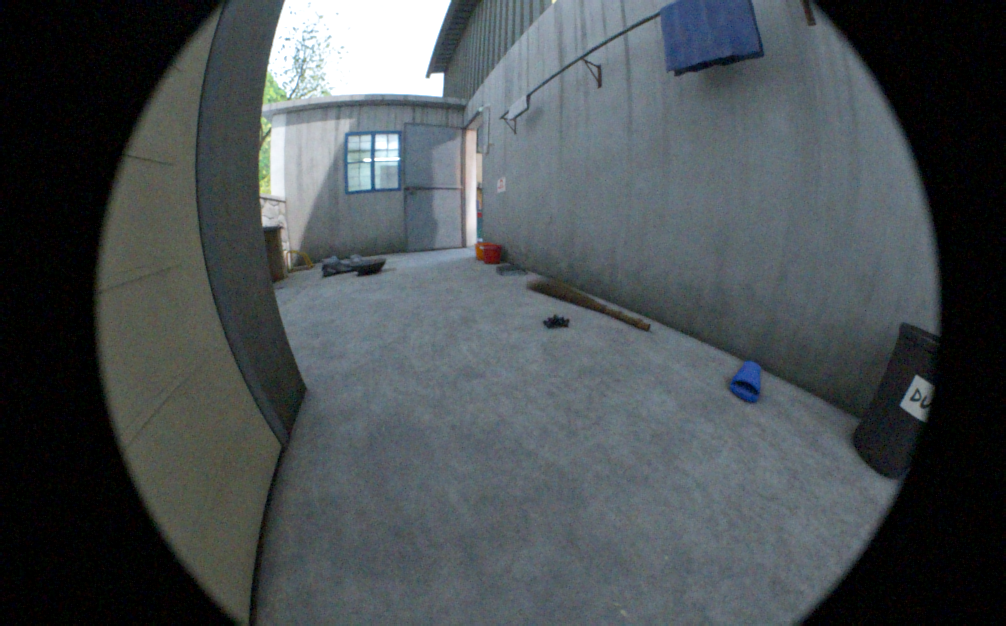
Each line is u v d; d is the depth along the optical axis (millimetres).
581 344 907
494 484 382
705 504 290
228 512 133
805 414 405
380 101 2599
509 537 286
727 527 234
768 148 499
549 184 1726
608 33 874
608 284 1387
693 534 245
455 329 1017
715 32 380
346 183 2898
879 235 233
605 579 211
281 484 280
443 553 251
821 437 313
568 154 1472
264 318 399
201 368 180
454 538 277
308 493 287
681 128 779
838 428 308
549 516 321
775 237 568
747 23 274
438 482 375
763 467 317
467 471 405
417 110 2982
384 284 1735
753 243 649
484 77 2712
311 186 2644
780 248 559
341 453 395
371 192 3130
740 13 268
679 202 898
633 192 1107
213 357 212
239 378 271
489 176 2712
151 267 98
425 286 1674
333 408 515
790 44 243
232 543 108
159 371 101
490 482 385
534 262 2106
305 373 632
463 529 294
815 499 192
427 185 3401
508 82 1950
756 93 449
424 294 1490
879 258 244
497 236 2744
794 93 330
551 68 1376
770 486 270
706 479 338
